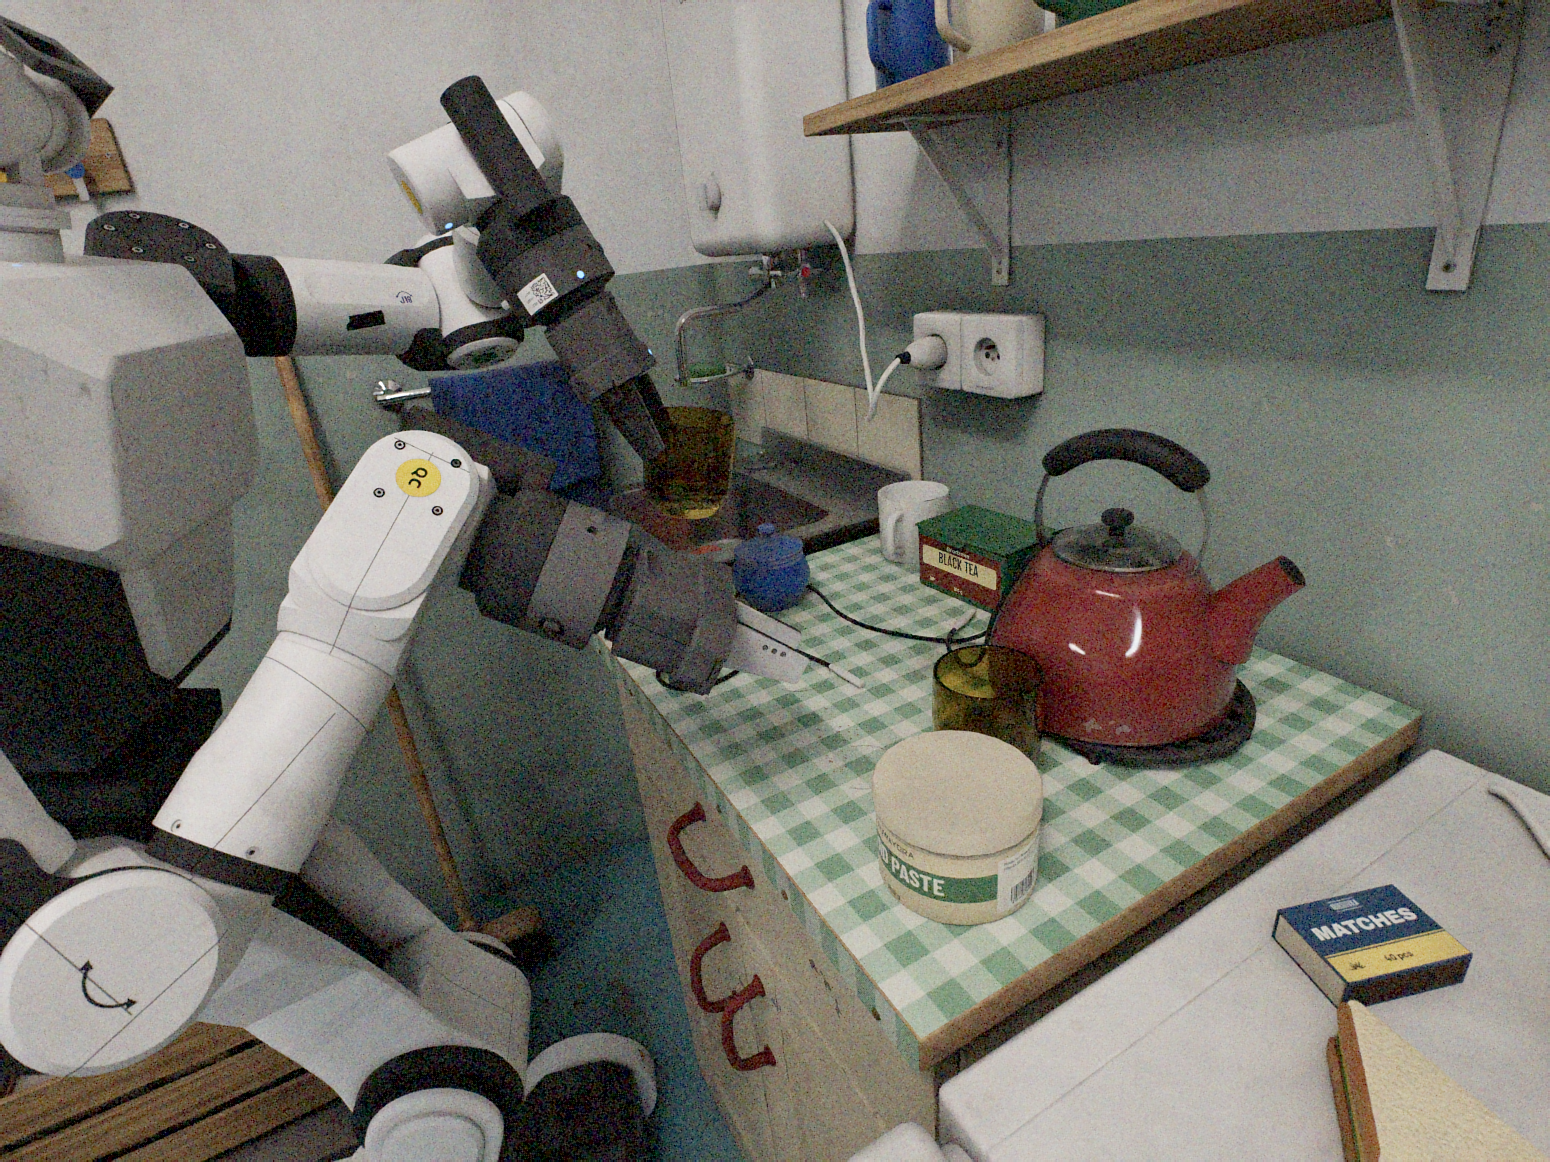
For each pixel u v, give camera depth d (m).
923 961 0.446
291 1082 1.225
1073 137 0.737
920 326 0.936
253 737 0.385
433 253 0.806
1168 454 0.544
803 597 0.907
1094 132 0.716
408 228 1.240
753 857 0.573
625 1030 1.368
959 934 0.460
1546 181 0.459
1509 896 0.461
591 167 1.339
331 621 0.404
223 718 1.330
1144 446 0.553
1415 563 0.580
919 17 0.730
